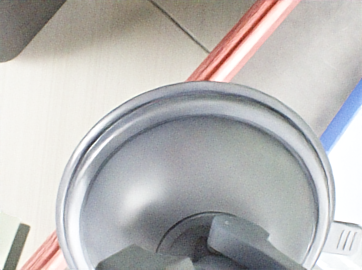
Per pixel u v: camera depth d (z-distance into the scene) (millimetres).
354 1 392
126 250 128
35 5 986
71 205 160
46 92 1181
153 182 150
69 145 1184
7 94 1178
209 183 150
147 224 151
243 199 151
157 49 1186
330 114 393
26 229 127
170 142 152
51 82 1181
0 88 1178
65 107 1182
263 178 153
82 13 1180
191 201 149
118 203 153
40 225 1185
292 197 157
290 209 156
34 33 1146
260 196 152
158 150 152
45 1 1026
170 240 151
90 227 159
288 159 159
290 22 391
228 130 154
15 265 118
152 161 152
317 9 391
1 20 878
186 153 151
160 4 1185
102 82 1184
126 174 153
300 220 159
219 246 146
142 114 155
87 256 166
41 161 1183
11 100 1179
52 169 1184
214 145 152
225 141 153
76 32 1181
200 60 1189
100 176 158
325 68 392
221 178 150
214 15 1189
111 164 157
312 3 391
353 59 392
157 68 1187
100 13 1181
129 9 1183
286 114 161
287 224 156
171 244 151
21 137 1181
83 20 1181
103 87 1184
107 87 1184
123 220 153
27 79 1179
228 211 150
